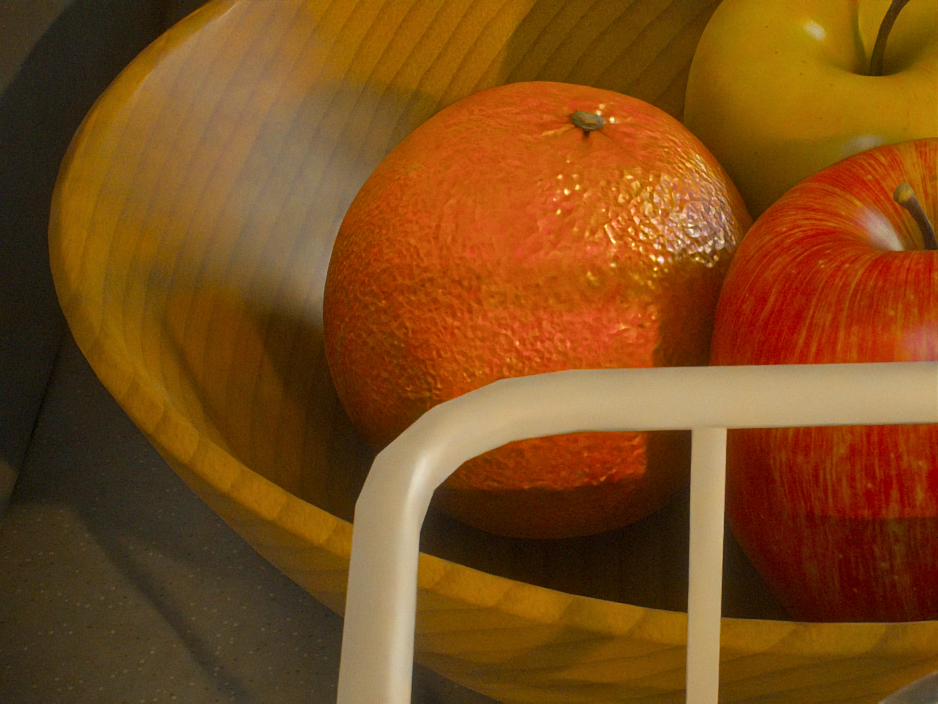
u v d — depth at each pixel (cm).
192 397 32.1
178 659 36.3
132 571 38.2
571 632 24.8
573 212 31.9
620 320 31.8
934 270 28.8
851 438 29.0
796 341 29.4
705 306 32.7
